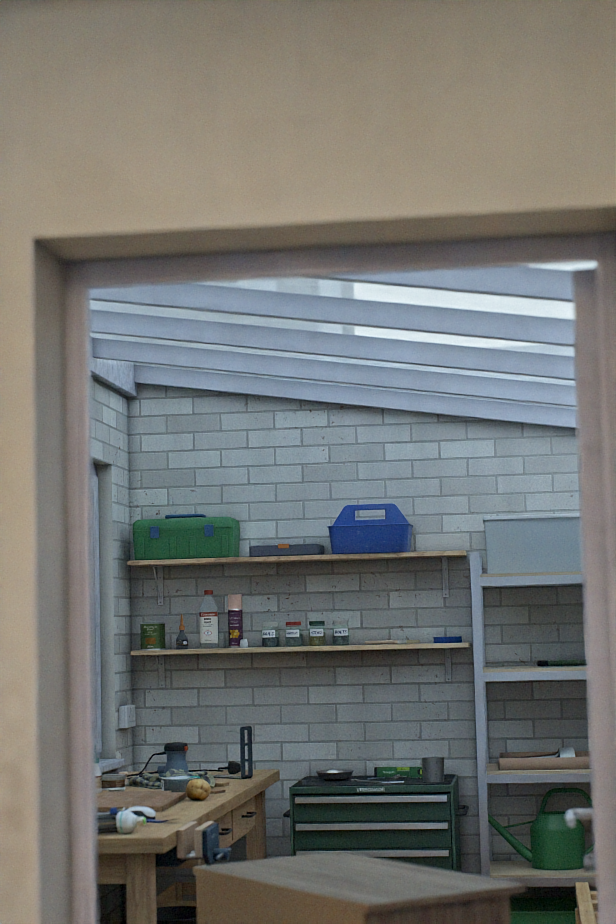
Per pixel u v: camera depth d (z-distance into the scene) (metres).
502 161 2.568
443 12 2.602
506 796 6.761
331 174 2.600
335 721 6.876
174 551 6.816
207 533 6.795
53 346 2.747
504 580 6.464
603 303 2.706
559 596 6.807
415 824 6.354
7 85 2.681
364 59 2.611
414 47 2.602
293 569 6.956
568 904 6.660
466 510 6.887
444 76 2.592
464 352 5.532
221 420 7.053
